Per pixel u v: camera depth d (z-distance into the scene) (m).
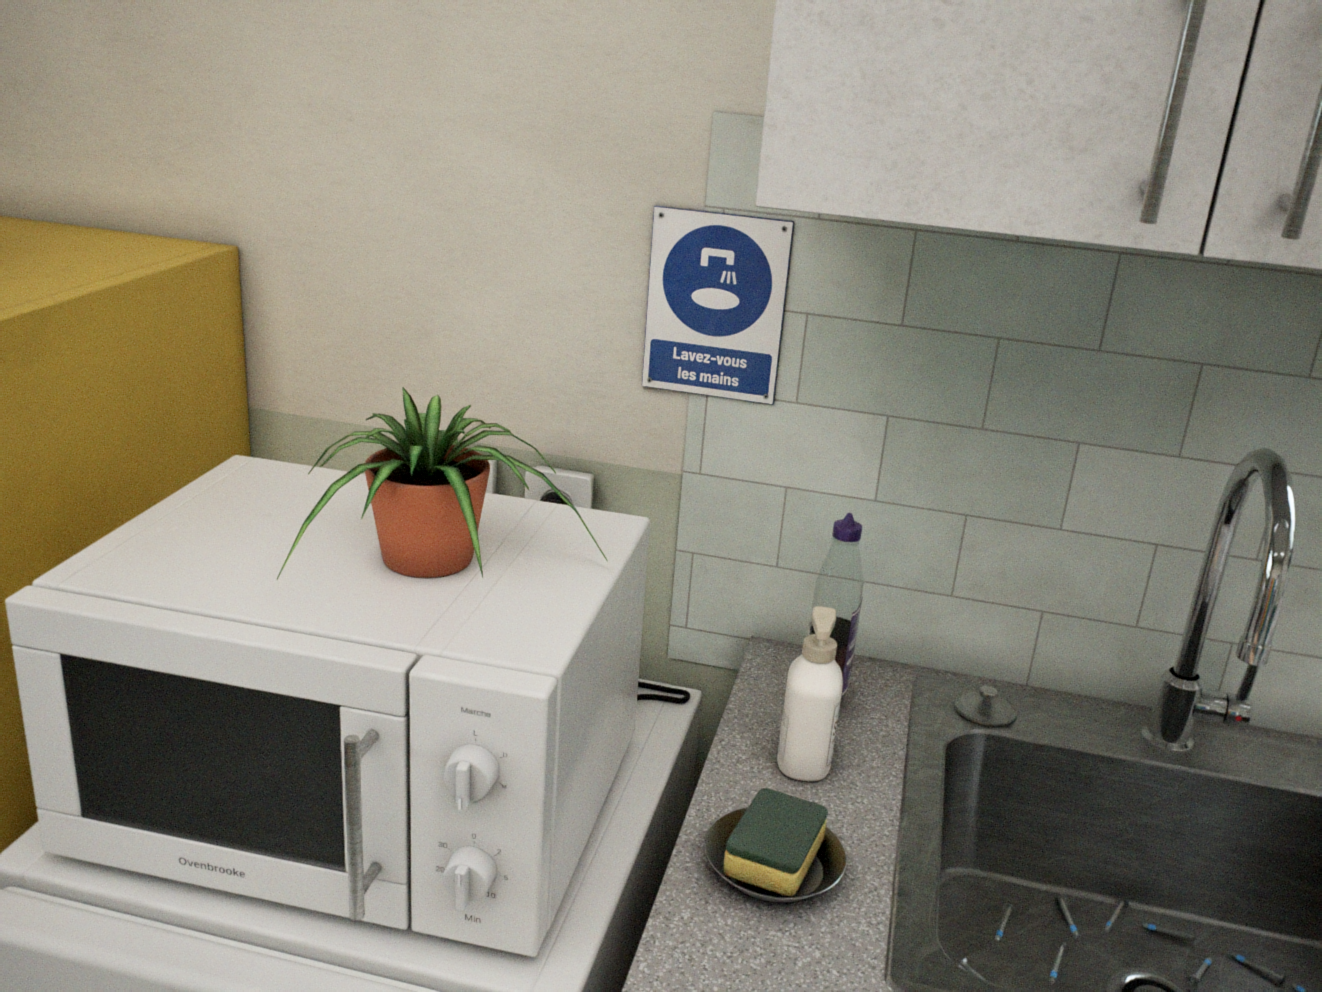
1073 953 1.240
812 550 1.397
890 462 1.338
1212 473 1.261
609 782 1.221
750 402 1.350
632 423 1.395
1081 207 0.889
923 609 1.391
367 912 1.030
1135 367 1.241
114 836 1.059
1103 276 1.216
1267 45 0.825
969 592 1.371
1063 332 1.245
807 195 0.932
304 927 1.044
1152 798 1.275
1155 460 1.270
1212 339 1.214
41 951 1.015
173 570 1.051
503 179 1.327
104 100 1.403
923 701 1.338
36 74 1.411
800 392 1.333
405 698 0.943
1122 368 1.244
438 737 0.947
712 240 1.291
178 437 1.369
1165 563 1.307
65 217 1.471
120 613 0.980
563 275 1.350
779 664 1.397
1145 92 0.853
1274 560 1.019
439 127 1.322
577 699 1.014
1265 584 1.022
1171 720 1.273
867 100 0.897
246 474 1.258
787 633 1.443
